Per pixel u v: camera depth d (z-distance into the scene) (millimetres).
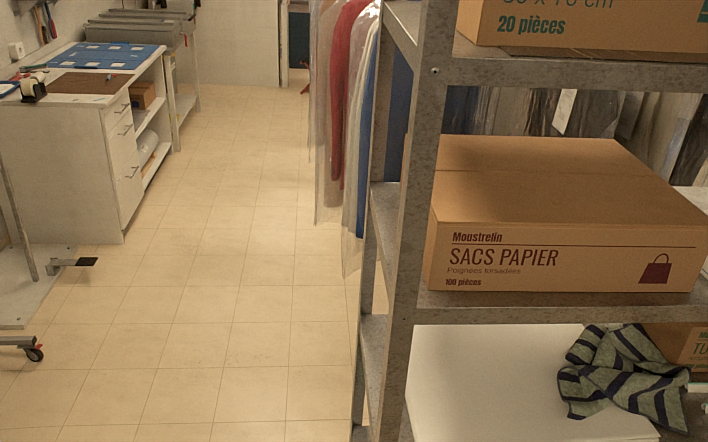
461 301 825
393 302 799
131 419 2176
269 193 3941
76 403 2228
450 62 625
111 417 2178
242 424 2187
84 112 2852
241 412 2238
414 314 808
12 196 2609
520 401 1122
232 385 2361
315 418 2233
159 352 2507
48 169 2992
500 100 1955
